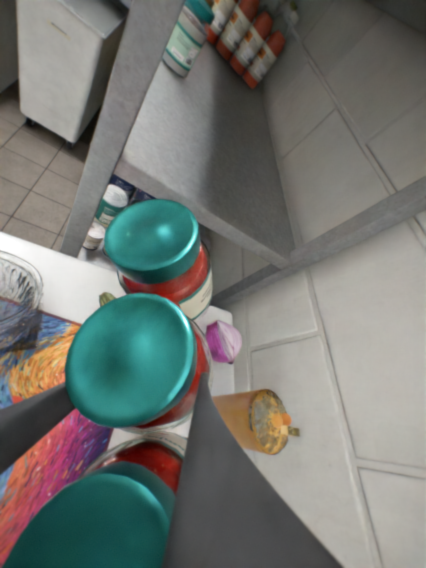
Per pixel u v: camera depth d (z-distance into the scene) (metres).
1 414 0.070
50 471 0.236
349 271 0.437
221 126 0.561
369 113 0.532
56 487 0.235
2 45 1.066
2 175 1.134
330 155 0.583
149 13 0.188
